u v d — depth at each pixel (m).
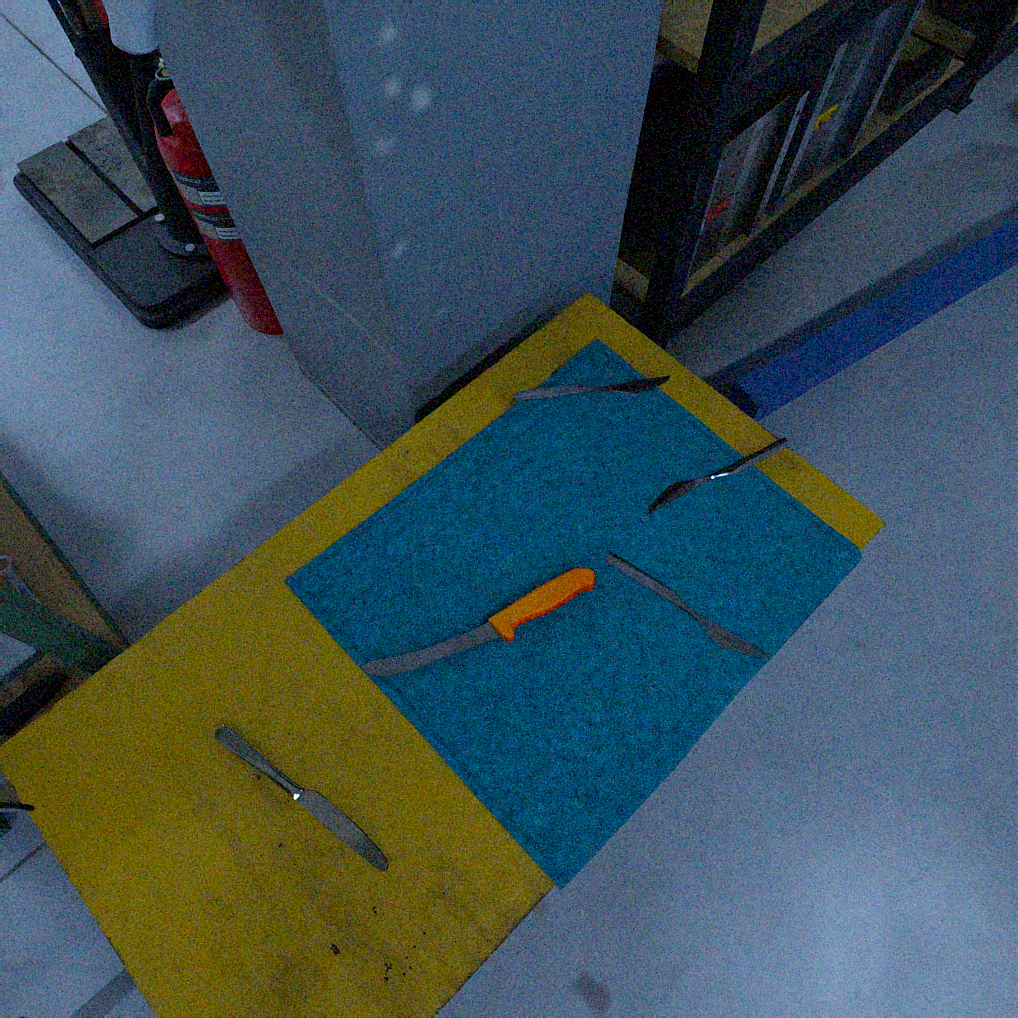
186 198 1.212
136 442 1.393
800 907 1.064
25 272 1.570
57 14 0.823
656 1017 1.008
